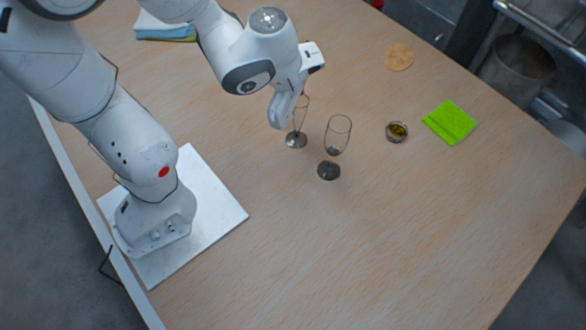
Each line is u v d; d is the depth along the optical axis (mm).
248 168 974
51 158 1970
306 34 1279
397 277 818
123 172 546
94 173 960
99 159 985
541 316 1524
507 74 1538
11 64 364
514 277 814
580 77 1843
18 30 342
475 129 1055
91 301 1558
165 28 1255
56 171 1924
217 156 994
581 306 1539
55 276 1612
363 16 1343
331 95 1121
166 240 837
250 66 634
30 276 1607
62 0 297
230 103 1099
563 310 1534
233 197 910
